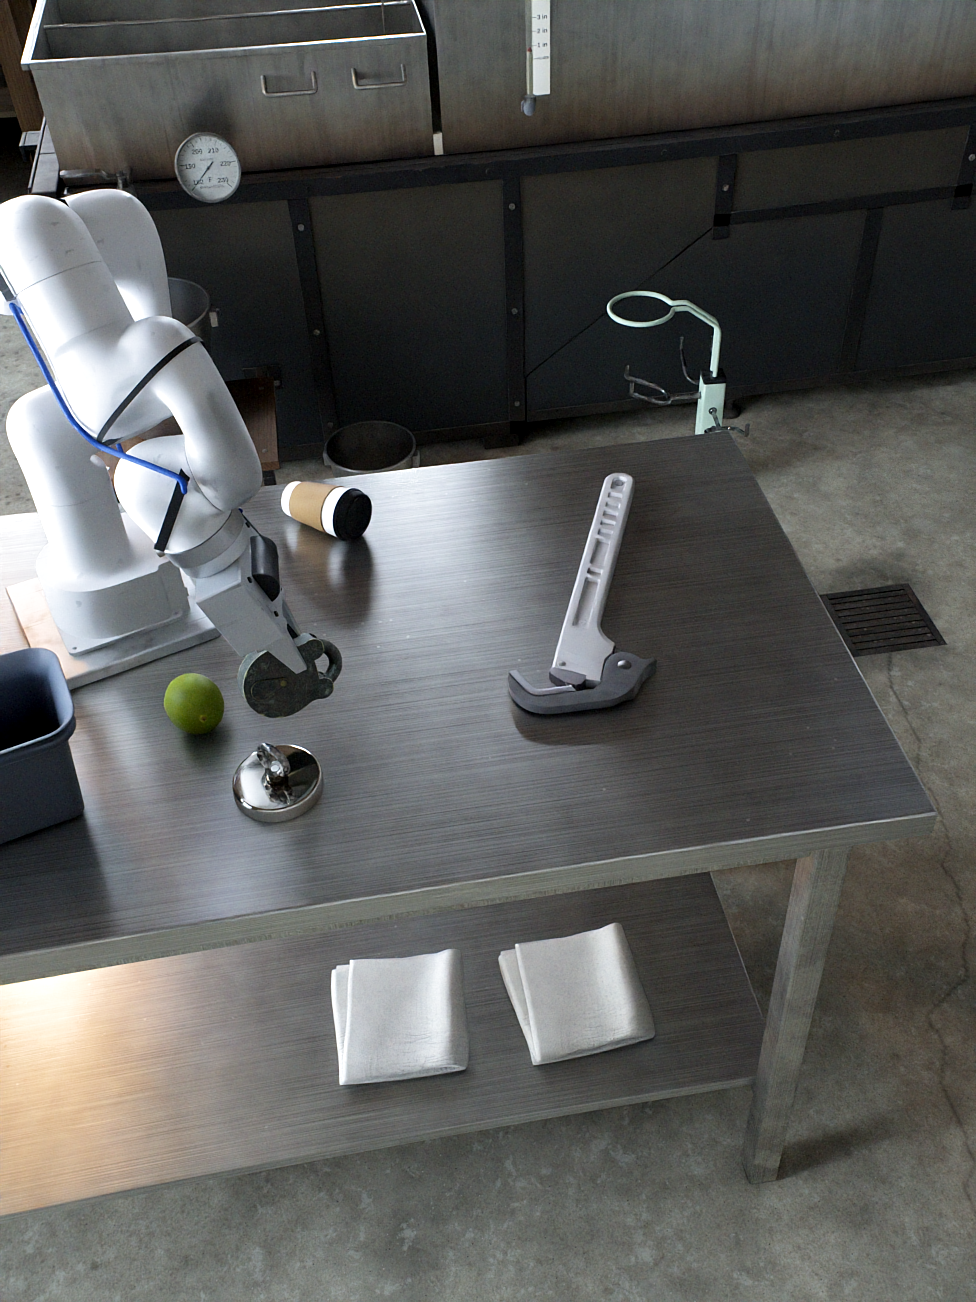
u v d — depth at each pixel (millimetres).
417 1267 1785
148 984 1870
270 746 1250
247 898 1195
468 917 1933
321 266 2840
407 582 1524
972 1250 1786
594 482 1661
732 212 2910
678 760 1302
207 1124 1712
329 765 1313
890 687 2568
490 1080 1741
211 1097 1739
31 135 2912
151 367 1066
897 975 2091
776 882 2229
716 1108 1935
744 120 2800
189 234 2748
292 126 2653
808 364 3222
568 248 2906
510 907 1943
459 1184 1864
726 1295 1749
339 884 1202
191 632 1444
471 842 1233
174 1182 1663
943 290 3145
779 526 1580
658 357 3136
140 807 1281
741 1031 1783
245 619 1165
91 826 1265
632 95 2724
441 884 1199
